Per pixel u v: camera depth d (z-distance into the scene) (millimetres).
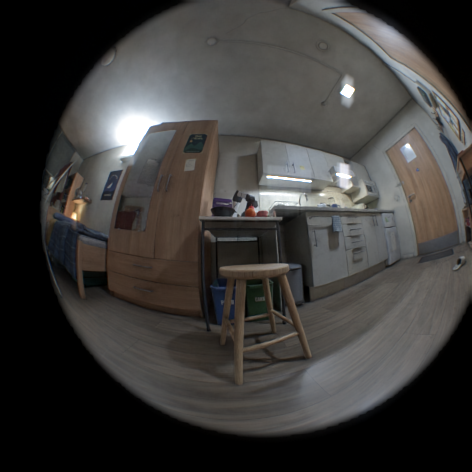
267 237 1362
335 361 248
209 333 538
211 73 994
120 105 776
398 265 1217
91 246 432
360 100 1283
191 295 756
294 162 1788
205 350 370
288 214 1436
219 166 1845
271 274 402
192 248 873
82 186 956
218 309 698
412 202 1320
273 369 275
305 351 331
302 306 941
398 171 1552
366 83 956
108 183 1252
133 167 915
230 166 1886
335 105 1496
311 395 108
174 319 610
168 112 1363
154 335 348
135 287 607
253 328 643
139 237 771
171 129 1169
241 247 1556
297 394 126
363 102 1300
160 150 1049
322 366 243
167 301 684
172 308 709
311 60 864
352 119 1690
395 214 1678
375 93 1053
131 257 697
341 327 491
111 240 660
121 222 742
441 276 299
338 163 2072
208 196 1318
